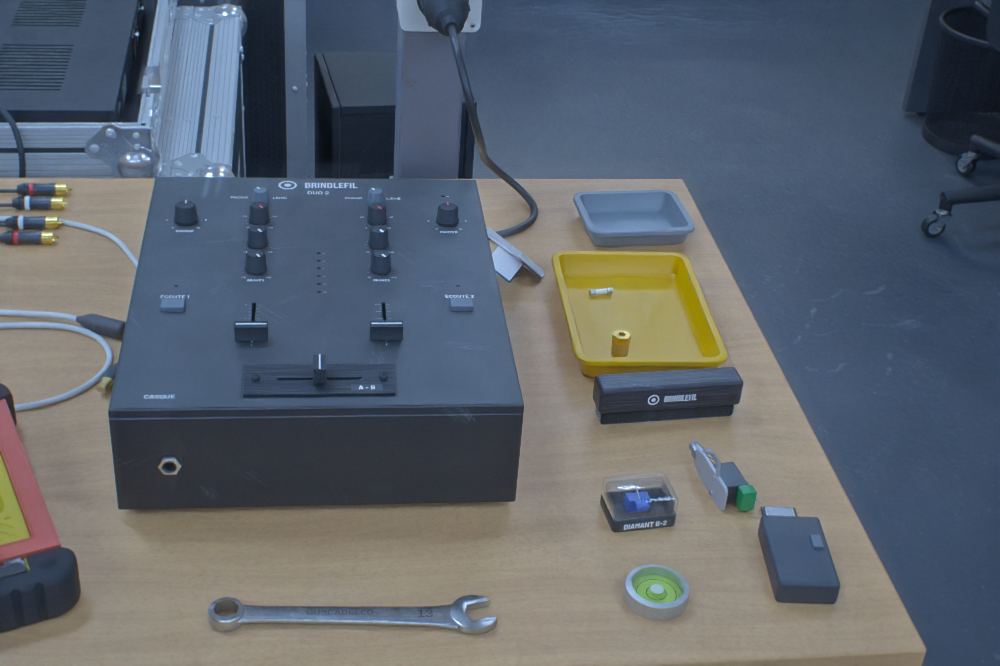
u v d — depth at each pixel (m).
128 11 1.717
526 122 3.322
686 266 1.206
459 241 1.080
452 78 1.342
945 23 3.327
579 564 0.913
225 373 0.913
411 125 1.363
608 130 3.314
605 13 3.979
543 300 1.185
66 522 0.914
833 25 4.021
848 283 2.781
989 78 3.193
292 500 0.926
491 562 0.909
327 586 0.880
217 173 1.480
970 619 1.998
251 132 2.173
